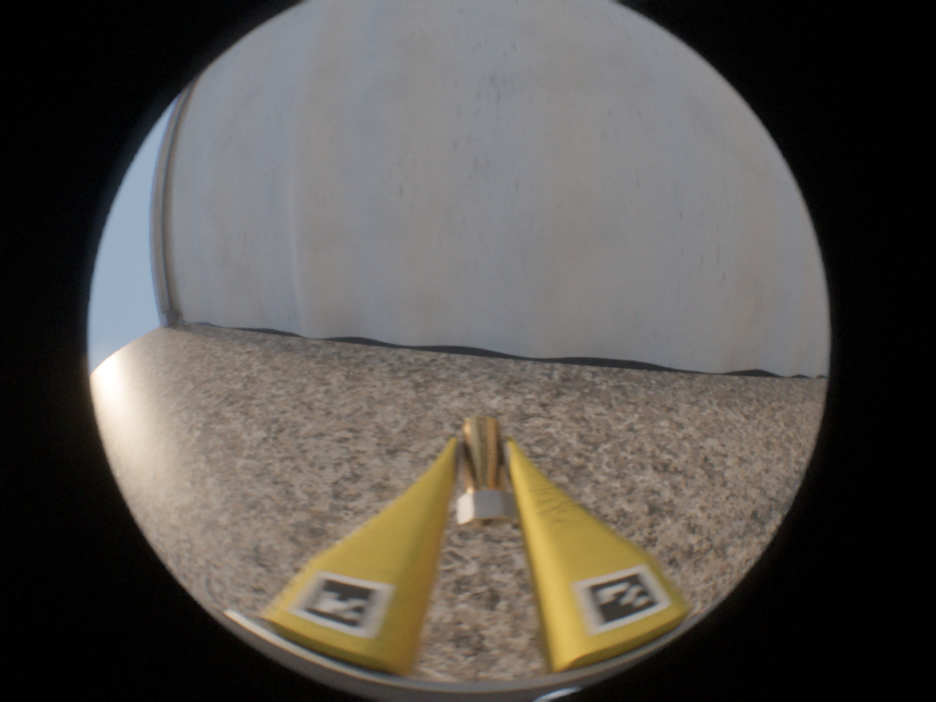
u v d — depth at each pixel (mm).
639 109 218
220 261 419
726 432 186
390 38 229
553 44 202
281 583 95
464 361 343
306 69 256
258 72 269
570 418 239
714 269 250
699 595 64
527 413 249
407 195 316
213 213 384
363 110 287
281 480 167
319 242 362
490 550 131
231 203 378
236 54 232
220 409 233
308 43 233
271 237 382
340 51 250
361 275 377
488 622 90
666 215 259
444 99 269
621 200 271
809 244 157
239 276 427
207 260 430
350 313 404
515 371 319
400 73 254
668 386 272
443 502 84
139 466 122
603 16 154
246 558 102
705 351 286
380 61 249
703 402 236
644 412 236
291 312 419
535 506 70
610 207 278
